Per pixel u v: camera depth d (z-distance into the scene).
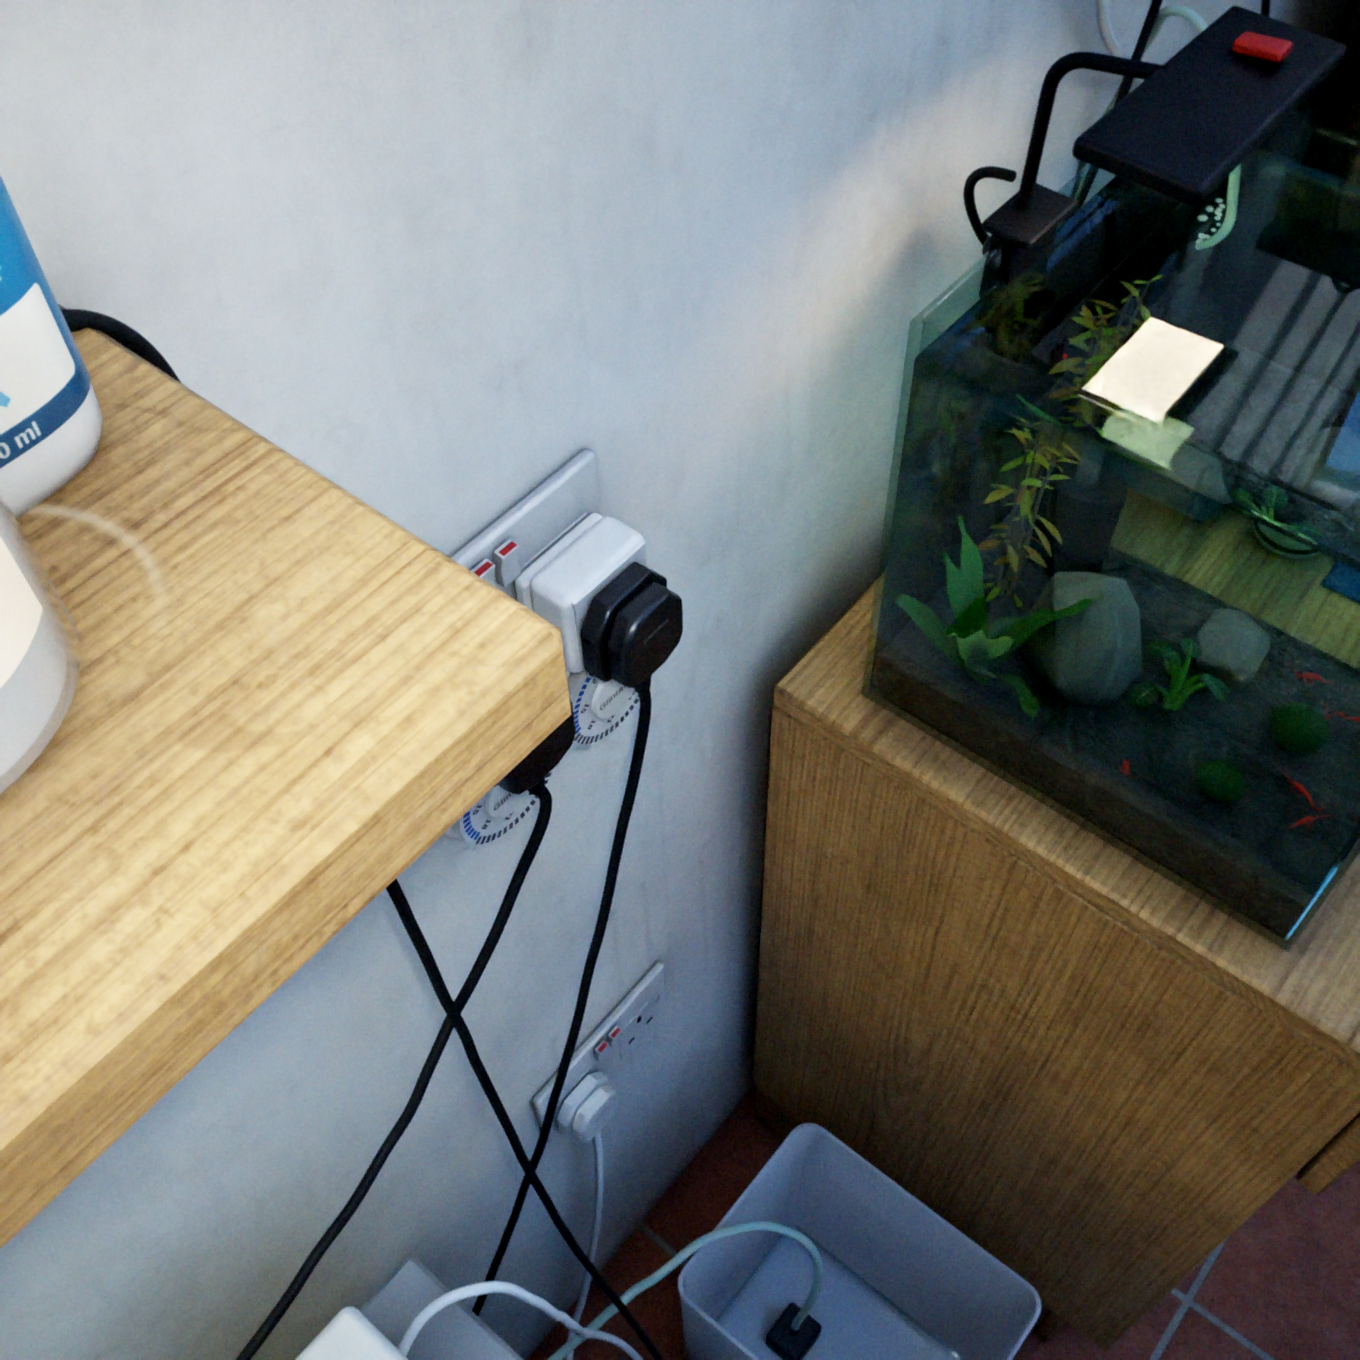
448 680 0.272
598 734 0.688
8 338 0.276
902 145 0.711
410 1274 0.722
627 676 0.613
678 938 1.075
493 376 0.541
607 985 1.000
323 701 0.269
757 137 0.602
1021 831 0.824
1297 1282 1.397
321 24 0.394
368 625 0.281
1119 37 0.867
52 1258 0.605
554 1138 1.083
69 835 0.251
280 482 0.309
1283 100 0.588
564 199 0.521
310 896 0.253
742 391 0.709
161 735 0.265
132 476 0.311
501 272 0.513
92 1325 0.662
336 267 0.447
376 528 0.299
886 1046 1.151
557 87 0.486
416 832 0.272
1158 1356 1.358
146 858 0.248
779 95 0.599
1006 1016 0.975
